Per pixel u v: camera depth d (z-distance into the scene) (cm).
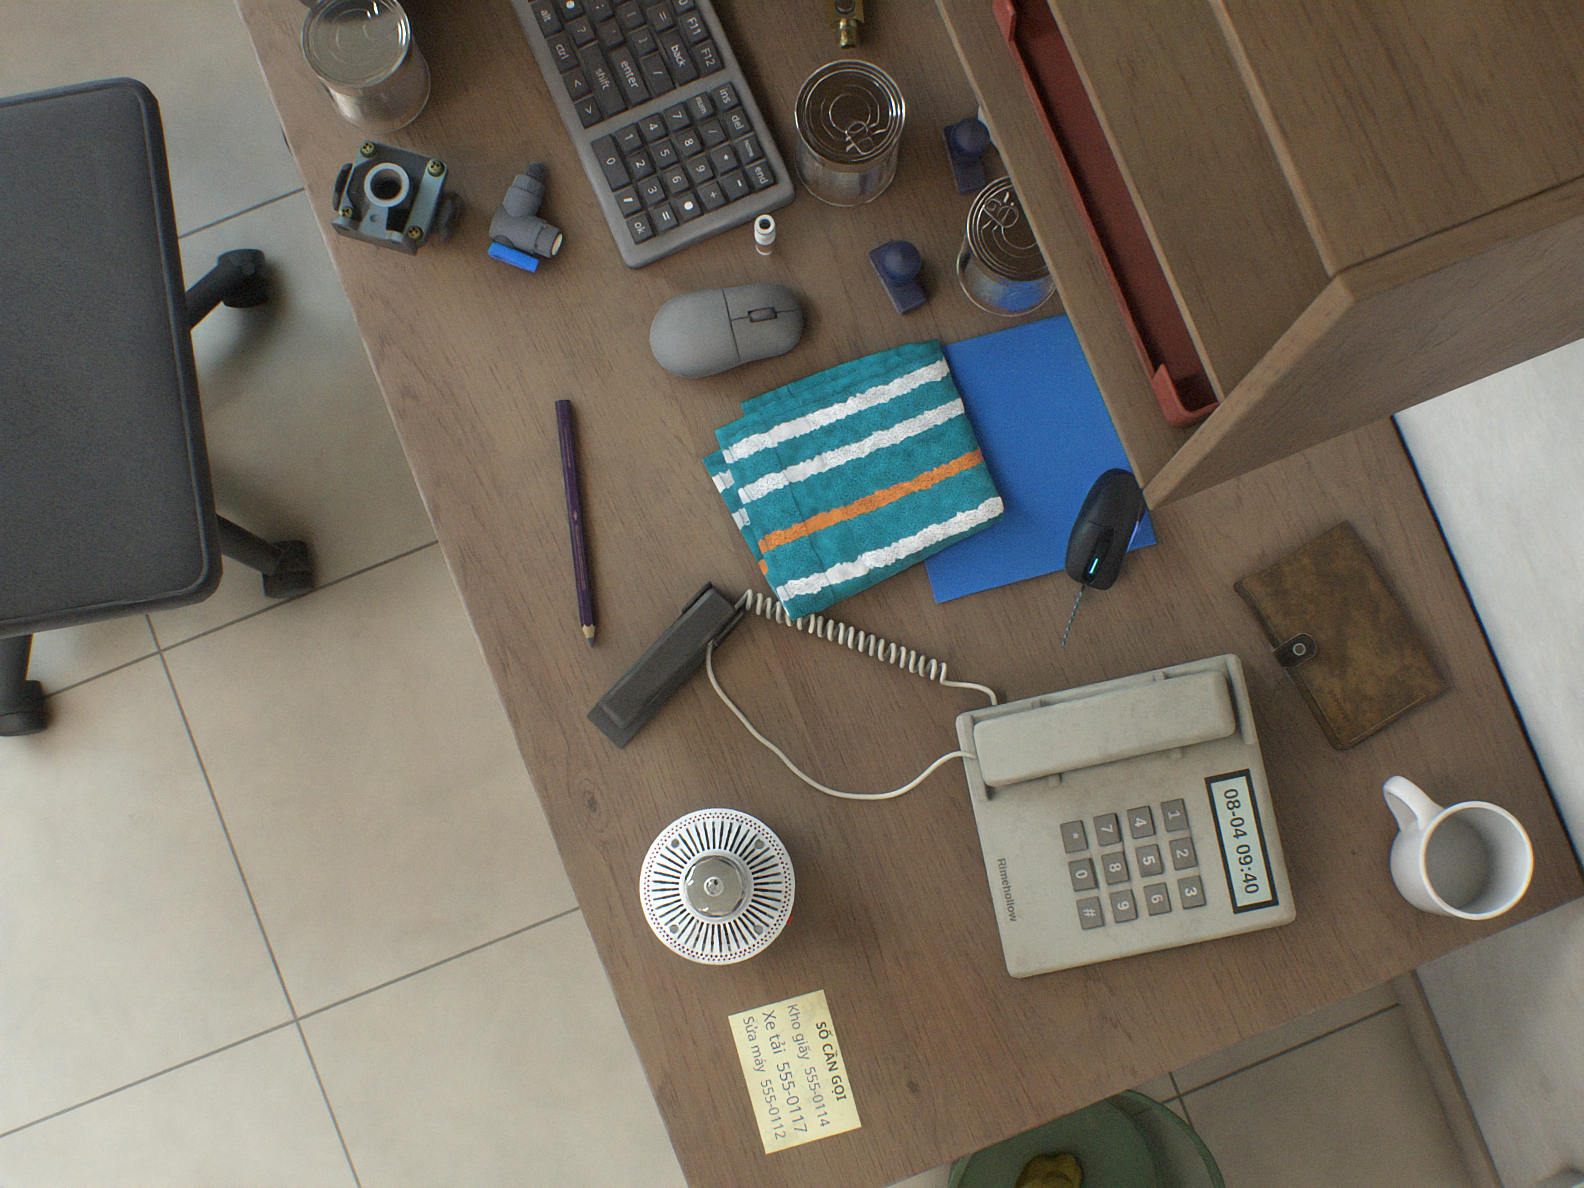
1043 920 174.4
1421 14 82.7
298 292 259.2
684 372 179.2
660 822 178.3
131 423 210.5
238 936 251.7
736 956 164.6
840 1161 175.6
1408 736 179.0
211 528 211.2
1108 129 105.4
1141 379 126.9
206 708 254.3
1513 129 82.3
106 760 253.7
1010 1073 176.3
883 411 179.7
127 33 262.4
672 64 182.2
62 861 252.5
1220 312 104.4
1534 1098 215.4
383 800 253.3
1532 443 156.5
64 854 252.6
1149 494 125.5
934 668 178.1
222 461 257.2
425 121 184.1
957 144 177.1
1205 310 104.4
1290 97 82.4
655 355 180.0
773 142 182.0
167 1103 249.8
